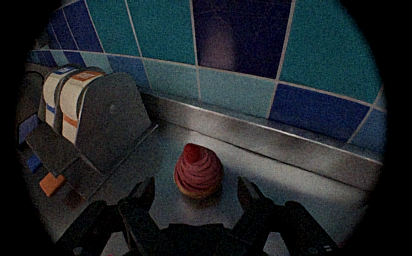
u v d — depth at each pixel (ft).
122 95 0.789
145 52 0.846
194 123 0.936
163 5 0.623
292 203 0.335
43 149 0.697
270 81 0.627
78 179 0.788
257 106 0.733
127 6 0.701
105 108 0.725
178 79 0.861
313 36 0.457
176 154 0.878
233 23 0.551
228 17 0.545
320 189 0.676
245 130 0.775
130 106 0.854
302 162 0.728
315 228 0.261
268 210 0.323
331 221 0.575
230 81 0.716
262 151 0.813
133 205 0.335
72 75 0.748
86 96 0.629
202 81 0.792
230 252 0.200
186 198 0.707
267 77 0.623
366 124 0.528
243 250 0.202
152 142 0.952
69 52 1.252
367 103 0.485
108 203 0.707
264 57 0.579
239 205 0.668
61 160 0.644
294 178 0.728
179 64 0.791
